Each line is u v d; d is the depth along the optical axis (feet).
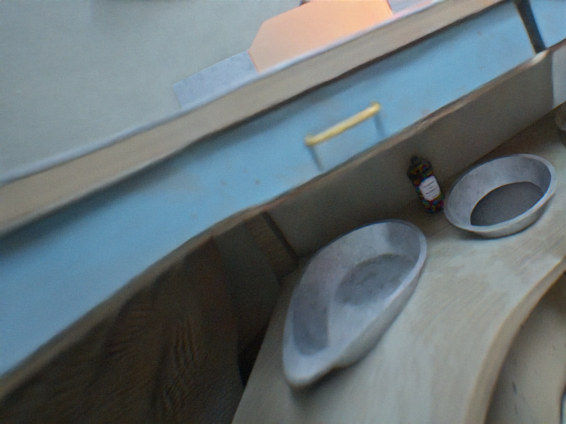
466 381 1.521
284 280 2.587
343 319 1.986
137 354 1.942
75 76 2.479
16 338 1.011
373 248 2.564
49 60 2.463
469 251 2.205
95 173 0.954
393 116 1.367
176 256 1.099
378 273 2.284
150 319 1.970
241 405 2.051
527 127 3.780
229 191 1.125
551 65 4.109
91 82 2.493
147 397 1.963
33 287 1.008
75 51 2.485
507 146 3.552
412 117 1.395
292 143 1.225
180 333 2.053
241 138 1.162
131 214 1.034
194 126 1.034
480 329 1.606
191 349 2.072
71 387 1.850
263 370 2.088
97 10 2.523
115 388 1.913
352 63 1.242
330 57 1.215
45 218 1.002
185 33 2.726
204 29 2.796
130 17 2.569
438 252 2.331
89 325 1.067
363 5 2.164
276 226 2.818
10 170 2.435
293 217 2.965
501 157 2.935
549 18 1.680
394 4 3.362
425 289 1.954
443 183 3.360
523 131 3.728
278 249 2.631
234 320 2.429
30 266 1.004
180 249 1.101
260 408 1.967
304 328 1.885
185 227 1.069
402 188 3.359
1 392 1.049
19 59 2.444
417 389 1.584
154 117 2.585
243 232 2.777
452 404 1.509
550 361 2.053
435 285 1.960
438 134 3.529
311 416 1.779
